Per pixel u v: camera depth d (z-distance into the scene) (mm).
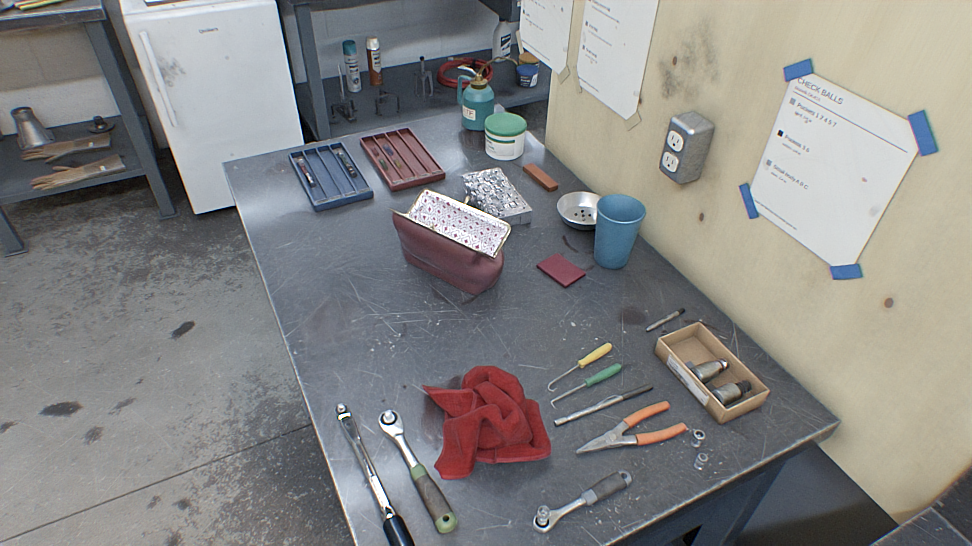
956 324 735
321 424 898
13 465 1800
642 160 1171
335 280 1122
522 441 831
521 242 1215
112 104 2850
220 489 1759
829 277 874
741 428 910
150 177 2535
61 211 2682
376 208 1285
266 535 1665
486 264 1050
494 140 1403
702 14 941
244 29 2261
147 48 2103
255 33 2286
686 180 1035
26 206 2702
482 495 823
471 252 1021
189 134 2401
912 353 795
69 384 2014
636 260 1183
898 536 797
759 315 1016
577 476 847
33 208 2692
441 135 1510
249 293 2340
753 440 896
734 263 1033
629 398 945
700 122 986
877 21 715
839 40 762
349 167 1372
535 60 3229
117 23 2667
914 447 832
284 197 1306
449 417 903
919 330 778
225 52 2279
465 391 876
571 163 1403
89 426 1901
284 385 2030
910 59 695
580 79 1273
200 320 2233
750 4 860
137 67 2803
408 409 921
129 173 2538
